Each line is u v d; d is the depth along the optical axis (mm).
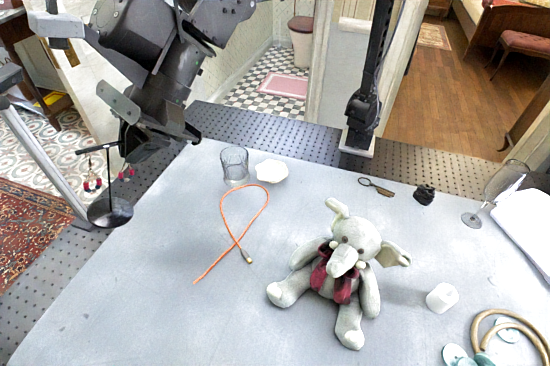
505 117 2619
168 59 312
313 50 1476
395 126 2422
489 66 3454
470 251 718
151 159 911
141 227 729
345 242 531
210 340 553
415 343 563
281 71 3060
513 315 597
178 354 533
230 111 1123
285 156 947
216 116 1095
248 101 2600
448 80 3108
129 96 329
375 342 562
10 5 1663
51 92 2301
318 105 1681
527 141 1537
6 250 1453
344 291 556
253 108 2521
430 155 985
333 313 599
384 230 755
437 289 584
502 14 3075
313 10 3134
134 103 293
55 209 1656
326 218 775
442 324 590
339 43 1422
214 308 597
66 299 593
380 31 676
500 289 648
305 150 974
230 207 788
